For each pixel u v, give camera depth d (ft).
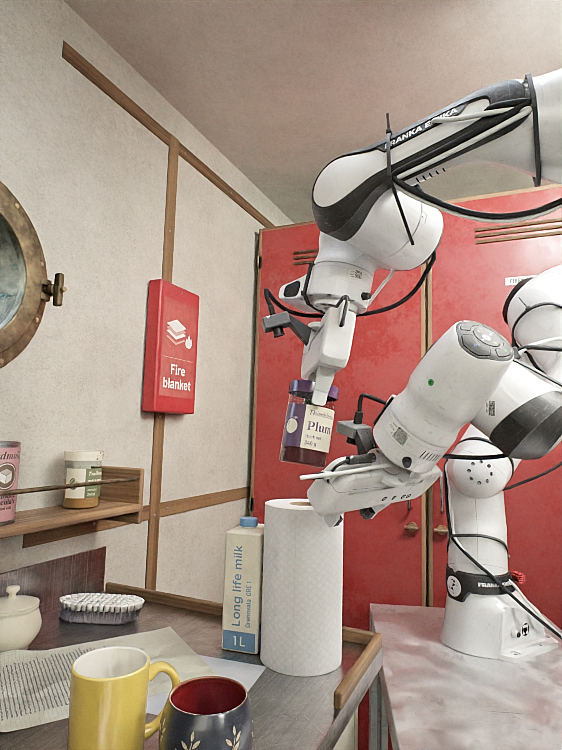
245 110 4.510
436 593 4.617
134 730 1.710
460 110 1.652
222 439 5.122
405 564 4.754
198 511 4.711
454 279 4.860
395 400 2.058
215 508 4.977
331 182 1.922
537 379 2.052
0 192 2.837
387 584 4.800
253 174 5.636
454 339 1.841
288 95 4.292
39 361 3.165
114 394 3.752
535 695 2.617
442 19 3.463
